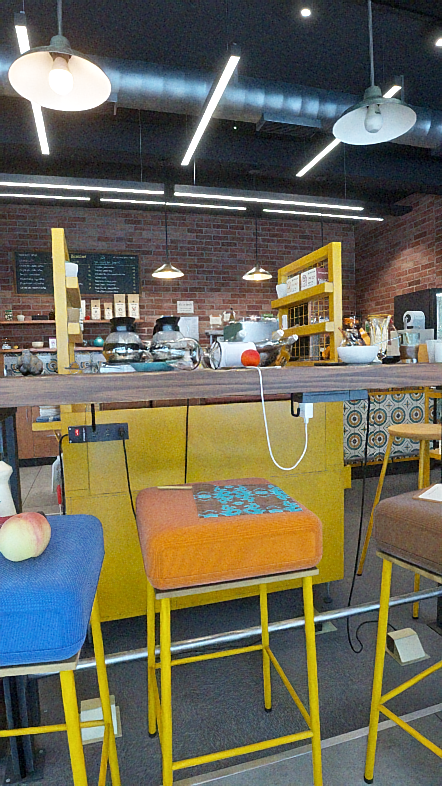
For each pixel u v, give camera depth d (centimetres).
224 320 590.5
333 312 183.3
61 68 111.1
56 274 152.8
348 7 232.6
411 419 409.3
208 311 584.2
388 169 412.6
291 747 119.7
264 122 277.4
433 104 328.4
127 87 248.0
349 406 390.2
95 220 537.9
